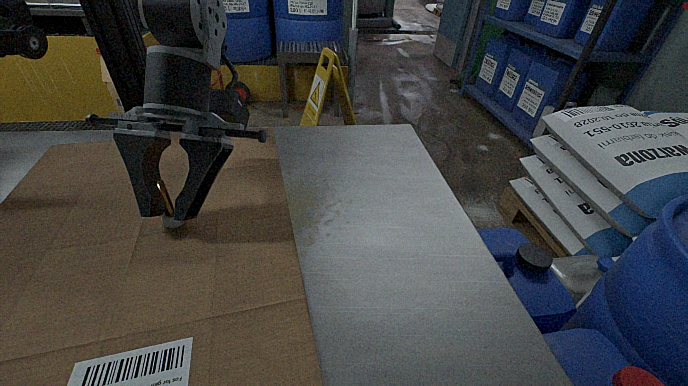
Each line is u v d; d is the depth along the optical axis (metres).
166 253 0.295
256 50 2.590
